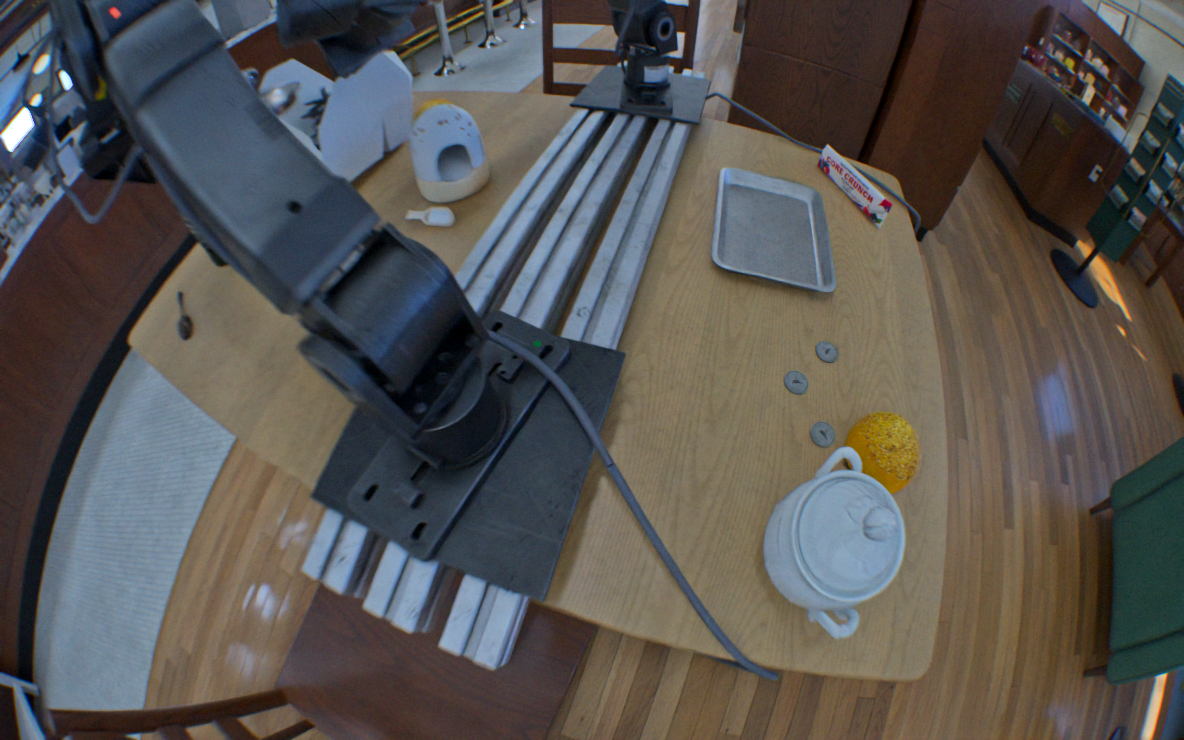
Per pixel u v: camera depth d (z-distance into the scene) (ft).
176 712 0.699
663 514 1.039
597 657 2.815
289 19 0.656
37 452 2.365
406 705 1.438
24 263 1.848
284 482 3.454
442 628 1.655
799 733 2.383
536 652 1.619
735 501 1.053
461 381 0.808
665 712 2.570
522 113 2.127
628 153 1.685
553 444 0.976
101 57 0.227
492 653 0.746
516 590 0.803
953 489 3.397
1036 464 3.438
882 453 0.992
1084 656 2.022
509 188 1.730
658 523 1.027
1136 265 6.256
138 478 3.258
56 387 2.802
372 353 0.579
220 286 1.493
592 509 1.046
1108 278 5.557
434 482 0.889
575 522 1.029
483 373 0.824
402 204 1.702
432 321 0.663
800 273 1.471
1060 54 7.569
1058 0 5.920
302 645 1.524
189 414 3.783
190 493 3.271
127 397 3.859
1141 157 2.655
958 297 4.780
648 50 1.734
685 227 1.592
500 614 0.792
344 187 0.564
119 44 0.224
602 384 1.058
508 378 0.998
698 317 1.361
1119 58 5.390
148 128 0.337
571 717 2.552
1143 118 5.841
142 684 1.915
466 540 0.855
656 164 1.639
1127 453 3.305
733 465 1.104
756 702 2.569
